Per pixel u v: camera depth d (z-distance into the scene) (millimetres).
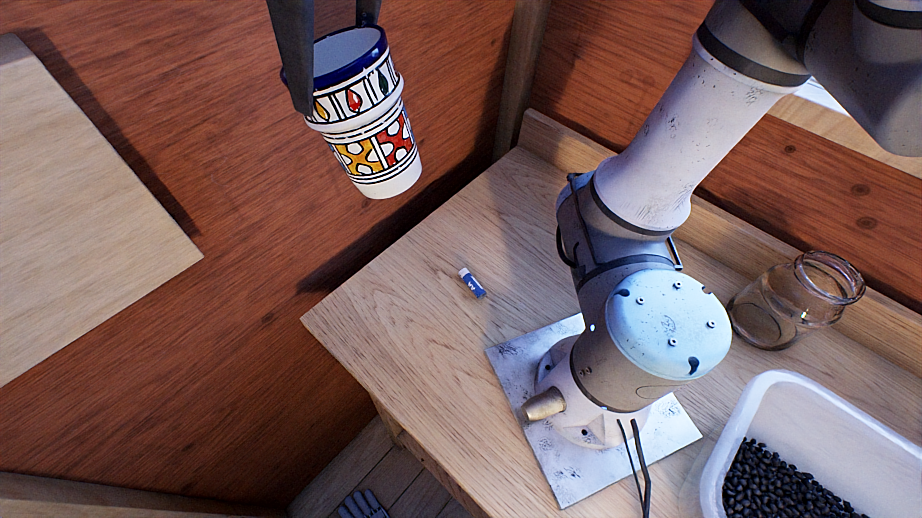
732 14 232
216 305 493
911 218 458
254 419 727
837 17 176
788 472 427
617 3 529
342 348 508
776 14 211
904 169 409
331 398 941
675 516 416
